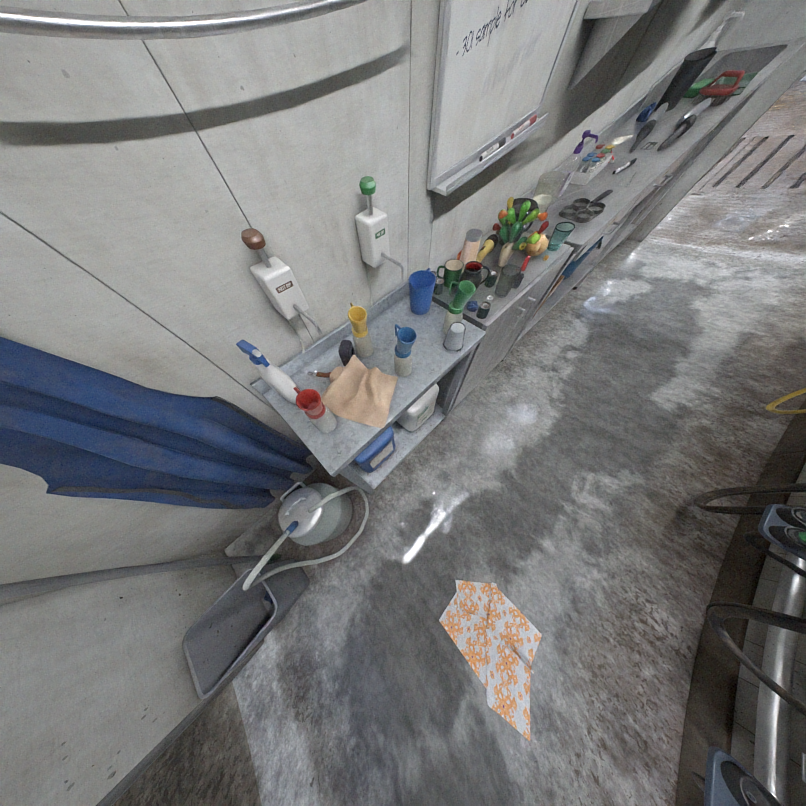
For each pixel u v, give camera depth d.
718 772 0.755
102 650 0.802
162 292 0.510
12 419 0.462
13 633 0.733
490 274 1.020
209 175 0.466
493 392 1.827
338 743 1.059
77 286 0.450
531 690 1.100
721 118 1.536
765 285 2.190
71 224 0.415
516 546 1.328
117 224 0.436
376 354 0.893
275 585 1.018
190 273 0.519
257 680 1.147
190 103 0.423
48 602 0.800
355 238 0.726
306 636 1.194
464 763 1.030
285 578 1.114
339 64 0.516
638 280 2.349
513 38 0.753
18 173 0.379
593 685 1.110
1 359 0.414
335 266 0.732
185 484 0.818
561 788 1.013
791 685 0.969
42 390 0.455
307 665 1.153
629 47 1.238
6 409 0.452
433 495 1.469
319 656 1.162
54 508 0.658
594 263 2.145
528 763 1.030
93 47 0.370
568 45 0.947
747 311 2.075
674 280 2.309
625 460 1.542
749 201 2.731
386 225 0.697
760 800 0.744
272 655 1.176
